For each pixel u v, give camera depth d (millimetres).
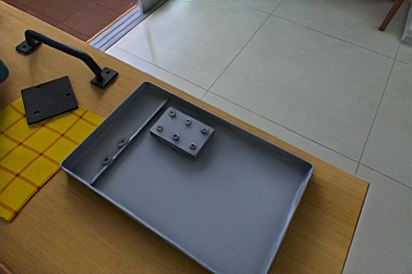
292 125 1334
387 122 1354
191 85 1465
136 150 388
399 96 1448
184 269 309
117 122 414
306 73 1529
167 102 433
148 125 412
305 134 1307
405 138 1304
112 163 374
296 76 1515
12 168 372
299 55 1608
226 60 1575
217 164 378
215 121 412
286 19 1796
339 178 373
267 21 1781
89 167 372
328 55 1613
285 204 349
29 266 308
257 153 389
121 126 410
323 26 1762
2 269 295
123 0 1881
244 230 331
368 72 1541
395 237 1055
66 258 313
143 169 372
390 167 1219
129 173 369
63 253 316
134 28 1719
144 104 433
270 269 311
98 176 358
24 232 328
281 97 1430
